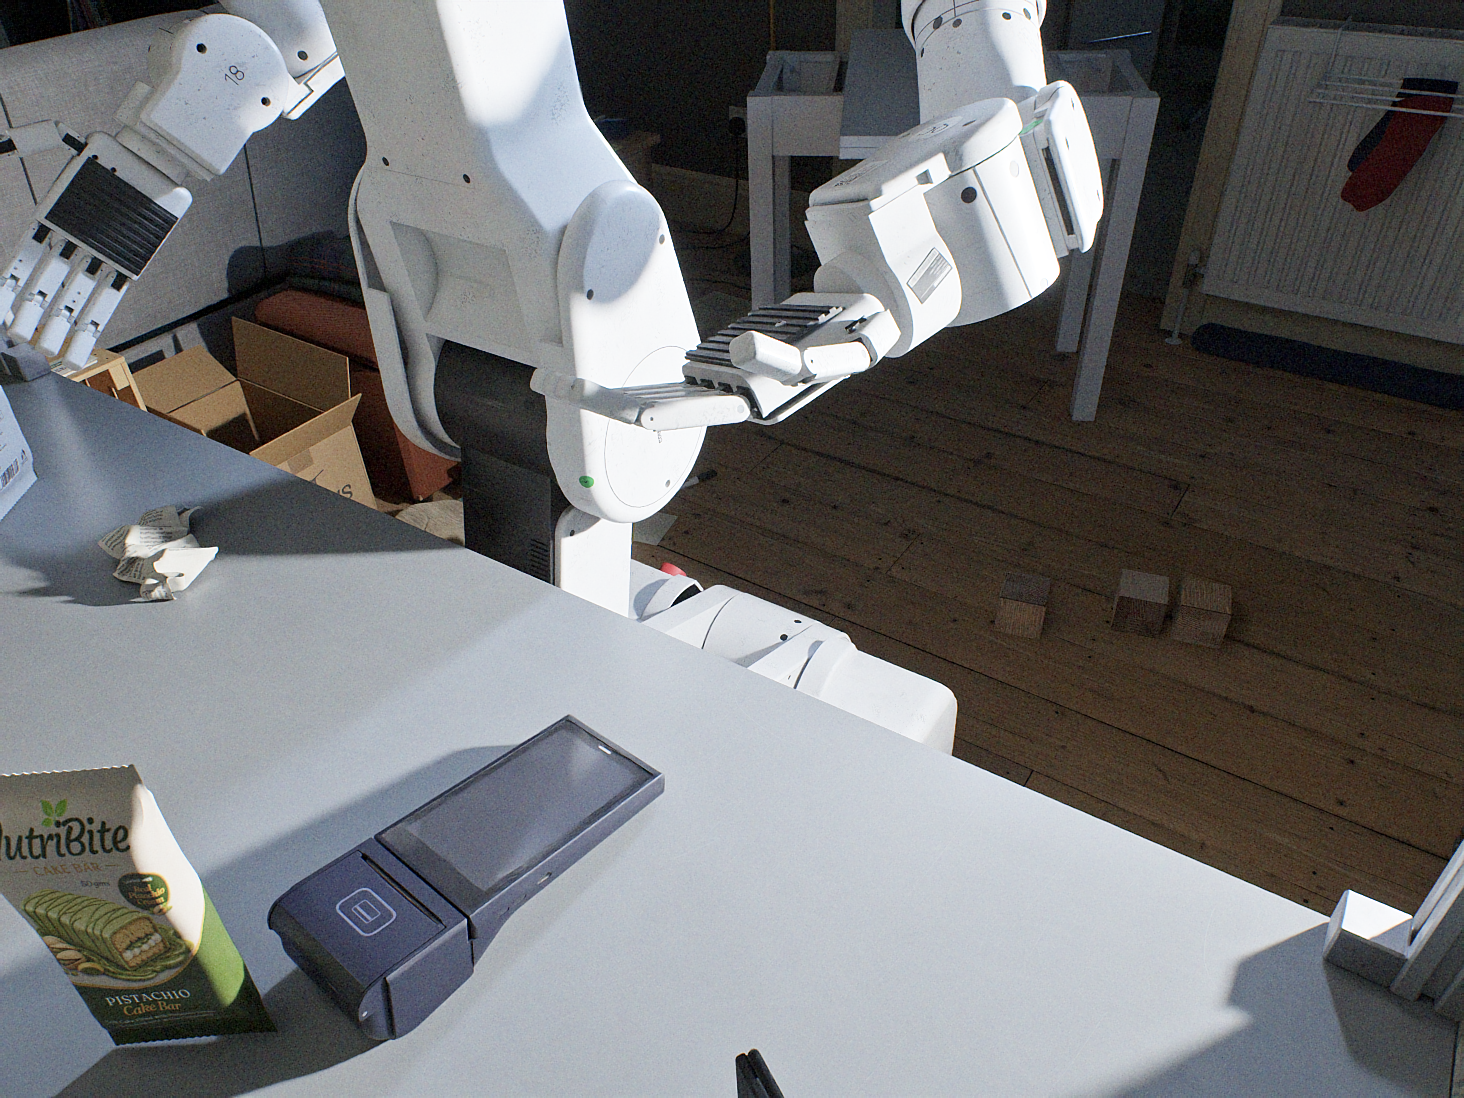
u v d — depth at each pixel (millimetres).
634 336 725
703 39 3100
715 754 630
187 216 2137
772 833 583
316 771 630
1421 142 1993
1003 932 530
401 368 796
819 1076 476
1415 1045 478
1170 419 2393
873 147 1703
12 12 4226
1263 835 1488
